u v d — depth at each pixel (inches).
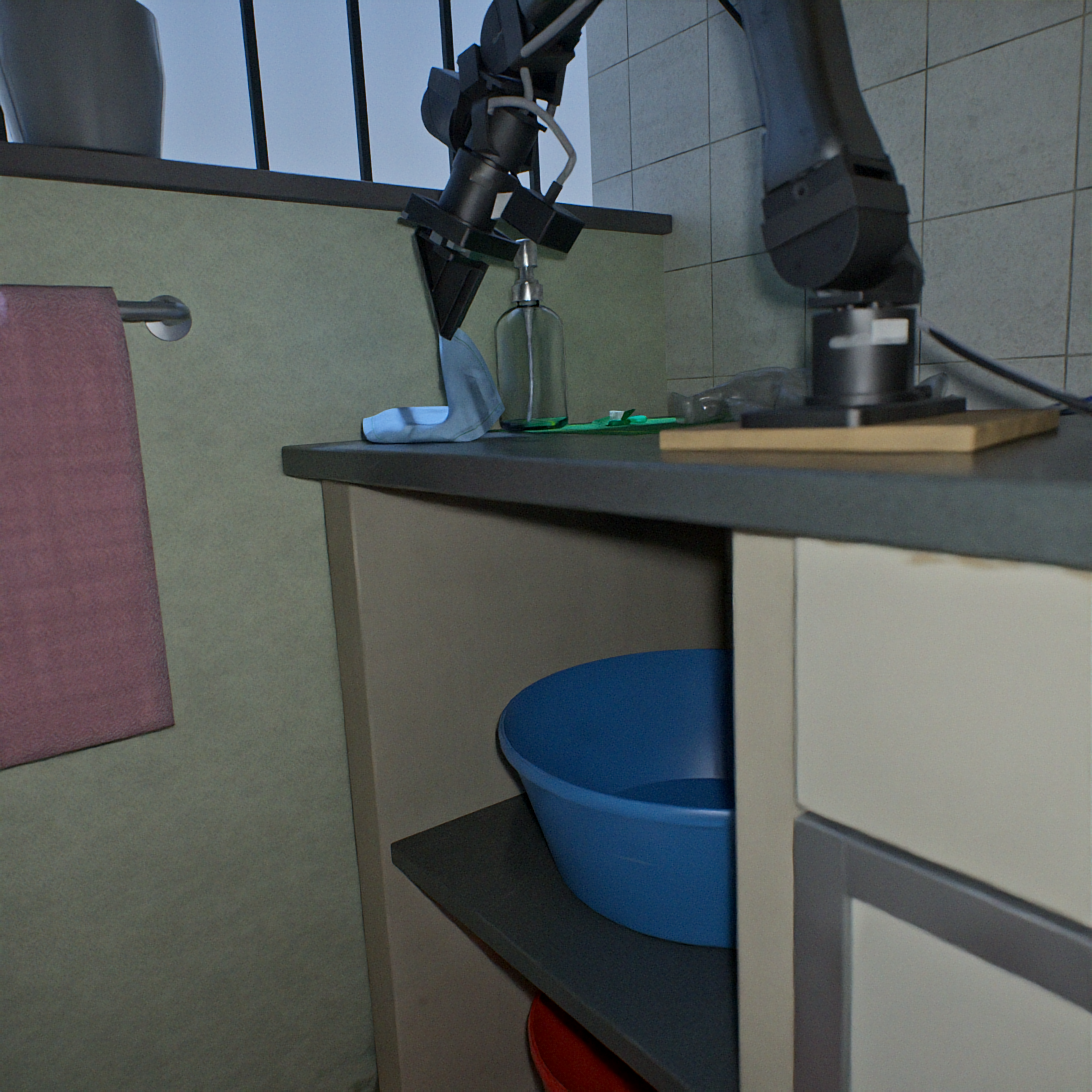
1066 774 13.16
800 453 18.76
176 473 34.54
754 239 43.66
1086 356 32.50
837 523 14.82
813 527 15.23
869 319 20.22
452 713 38.43
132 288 32.88
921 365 37.66
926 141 36.09
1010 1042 14.73
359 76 41.80
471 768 39.37
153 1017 36.35
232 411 35.58
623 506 19.13
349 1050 42.19
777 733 18.61
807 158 20.54
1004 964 14.40
